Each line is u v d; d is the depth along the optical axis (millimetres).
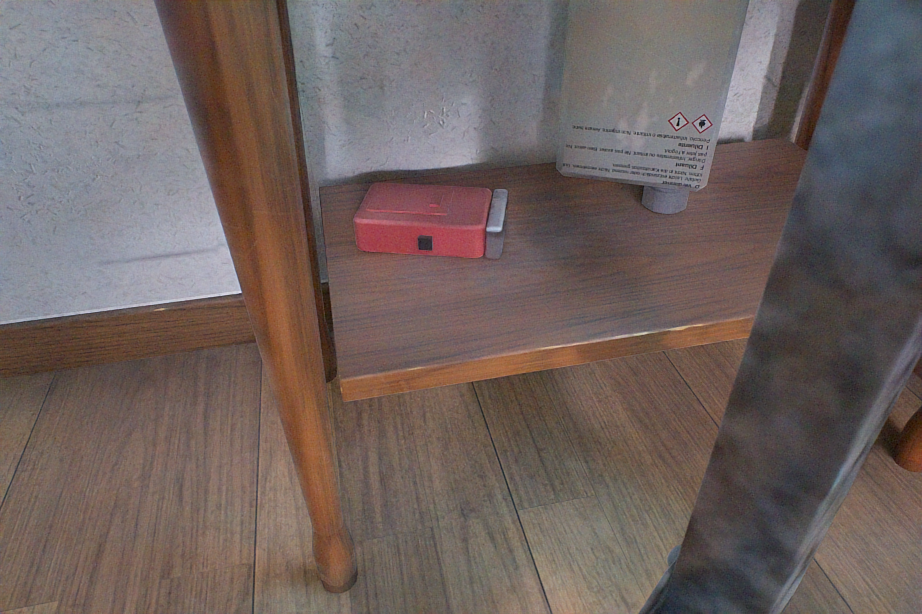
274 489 545
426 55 575
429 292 425
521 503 531
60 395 639
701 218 499
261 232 288
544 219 501
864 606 459
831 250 180
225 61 243
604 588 472
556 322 398
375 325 398
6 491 547
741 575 259
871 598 463
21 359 649
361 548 500
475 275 440
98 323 644
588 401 624
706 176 468
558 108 631
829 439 204
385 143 614
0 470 565
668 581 296
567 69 453
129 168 576
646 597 466
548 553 495
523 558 492
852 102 161
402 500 535
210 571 486
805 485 218
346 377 361
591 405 619
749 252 459
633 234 481
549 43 592
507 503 532
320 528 429
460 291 425
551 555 493
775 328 203
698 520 265
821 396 200
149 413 618
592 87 452
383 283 434
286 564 490
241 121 258
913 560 487
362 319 403
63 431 601
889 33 150
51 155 556
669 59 427
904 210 162
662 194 496
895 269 169
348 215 510
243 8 236
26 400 634
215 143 263
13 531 516
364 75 574
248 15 239
